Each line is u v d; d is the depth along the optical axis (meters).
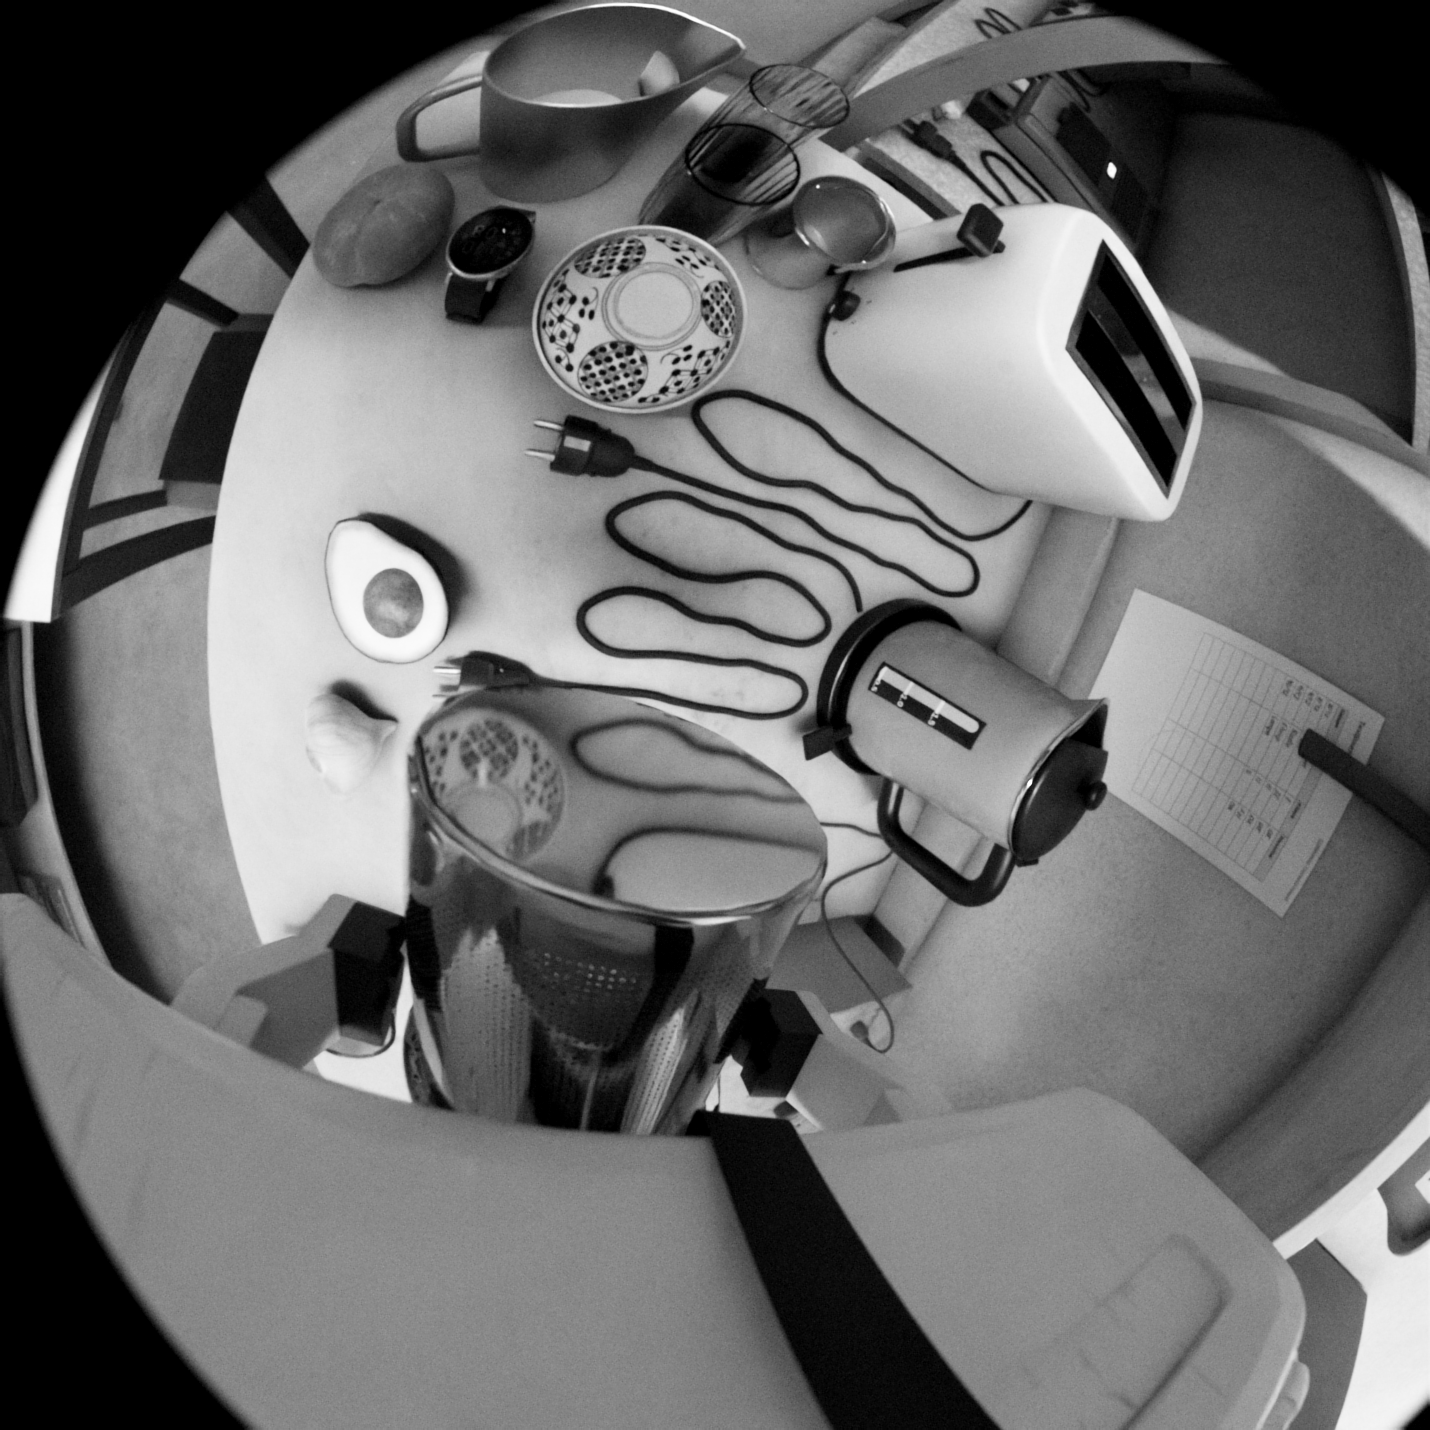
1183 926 0.426
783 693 0.446
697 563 0.341
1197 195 0.207
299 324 0.083
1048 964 0.545
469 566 0.252
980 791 0.363
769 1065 0.092
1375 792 0.260
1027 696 0.358
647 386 0.200
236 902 0.771
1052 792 0.339
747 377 0.276
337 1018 0.052
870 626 0.430
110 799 0.363
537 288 0.168
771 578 0.374
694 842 0.066
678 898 0.054
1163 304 0.342
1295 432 0.278
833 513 0.374
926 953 0.686
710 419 0.283
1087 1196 0.055
